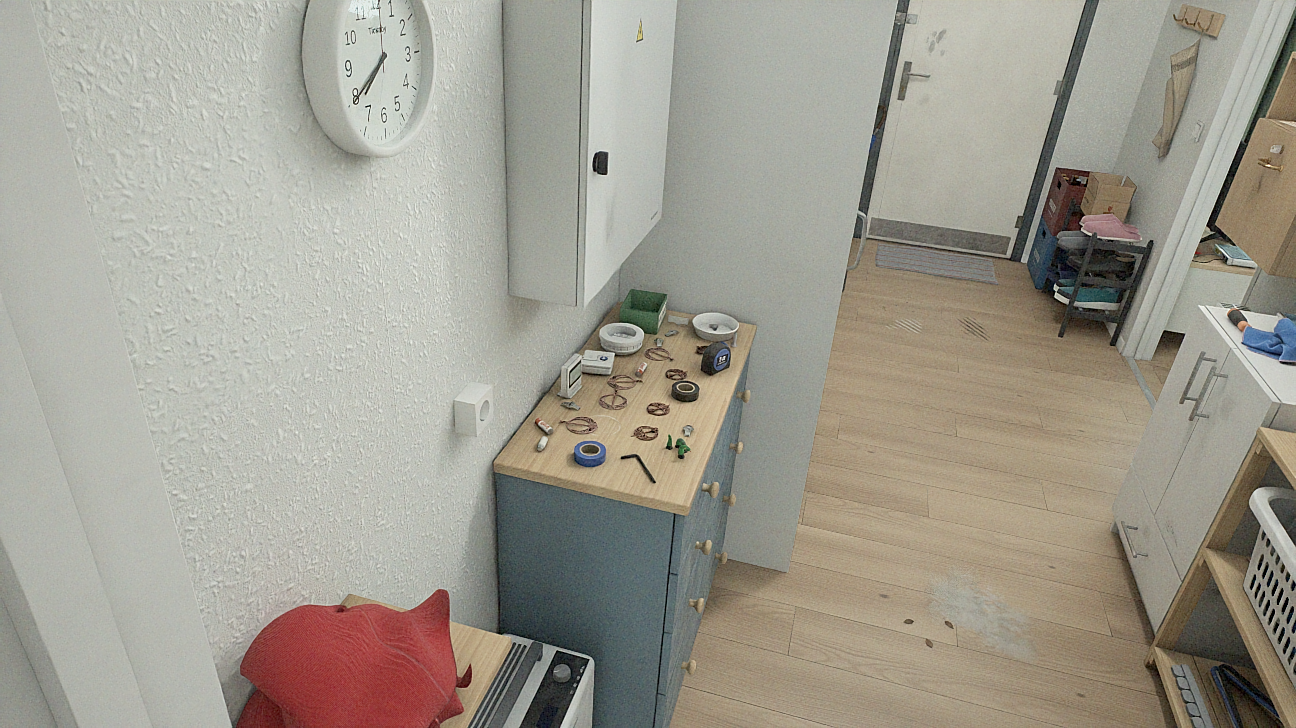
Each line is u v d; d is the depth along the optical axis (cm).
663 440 166.2
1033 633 240.0
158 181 71.5
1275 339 218.5
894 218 523.7
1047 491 302.1
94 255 30.5
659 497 149.9
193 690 40.2
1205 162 357.4
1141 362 400.1
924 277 481.3
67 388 30.4
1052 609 249.1
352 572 115.8
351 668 87.8
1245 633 184.3
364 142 92.9
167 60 70.1
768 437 235.8
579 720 157.5
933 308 442.5
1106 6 441.8
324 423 102.5
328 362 100.9
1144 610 251.0
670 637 166.1
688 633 196.9
